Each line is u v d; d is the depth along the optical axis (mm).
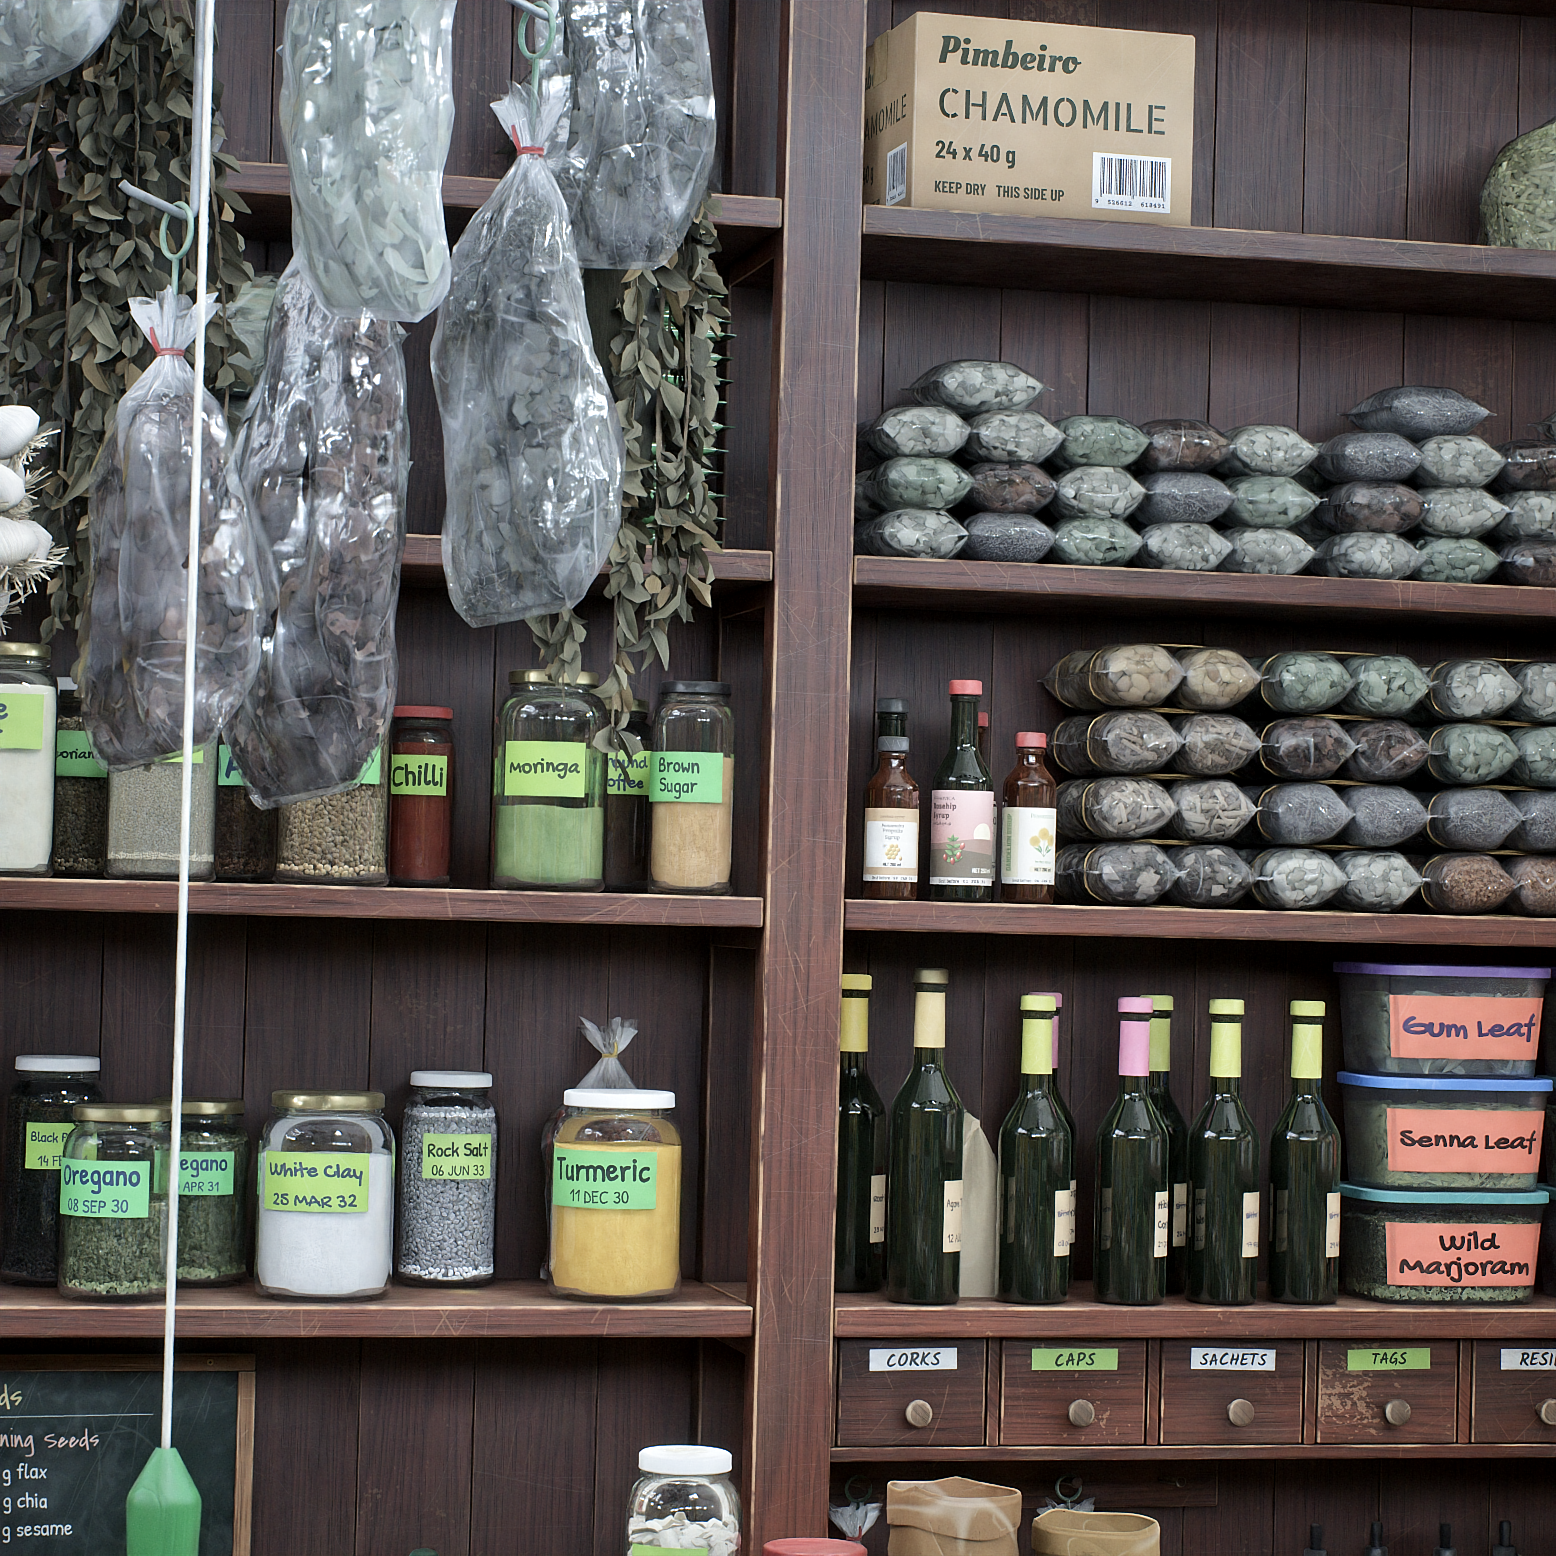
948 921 3908
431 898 3791
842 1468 4143
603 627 4121
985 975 4209
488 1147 3971
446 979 4076
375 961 4060
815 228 3889
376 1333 3769
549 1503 4088
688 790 3866
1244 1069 4272
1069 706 4144
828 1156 3871
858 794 4181
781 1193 3859
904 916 3898
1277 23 4308
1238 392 4288
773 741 3868
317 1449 4034
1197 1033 4261
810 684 3877
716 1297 3935
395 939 4065
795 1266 3861
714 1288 4041
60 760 3875
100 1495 3974
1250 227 4295
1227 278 4122
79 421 2619
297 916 4042
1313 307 4304
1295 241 4007
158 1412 3989
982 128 3953
